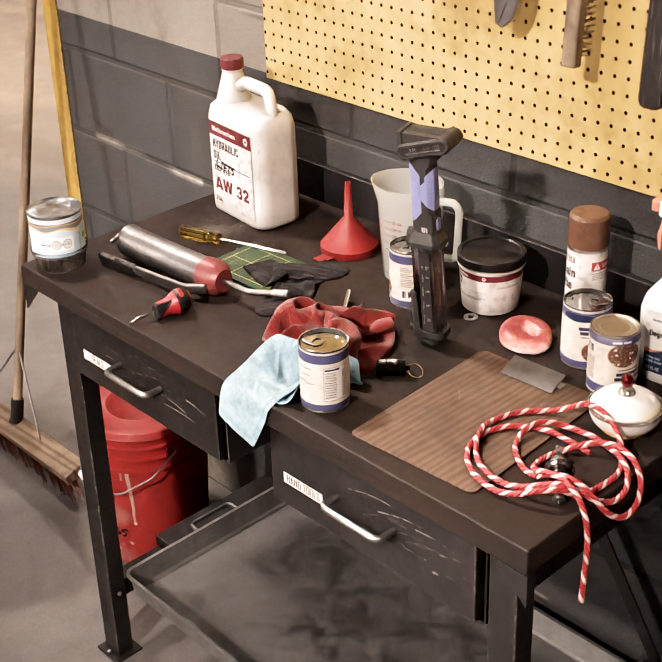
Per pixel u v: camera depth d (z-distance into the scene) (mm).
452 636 2472
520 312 2146
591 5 1945
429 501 1702
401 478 1736
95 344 2332
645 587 2302
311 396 1880
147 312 2194
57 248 2312
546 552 1621
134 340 2156
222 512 2856
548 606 2516
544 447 1789
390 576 2636
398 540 1836
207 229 2495
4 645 2812
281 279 2276
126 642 2763
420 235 1960
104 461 2556
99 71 3086
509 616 1722
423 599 2570
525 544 1601
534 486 1674
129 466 2886
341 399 1886
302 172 2610
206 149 2862
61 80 3225
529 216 2211
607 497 1690
